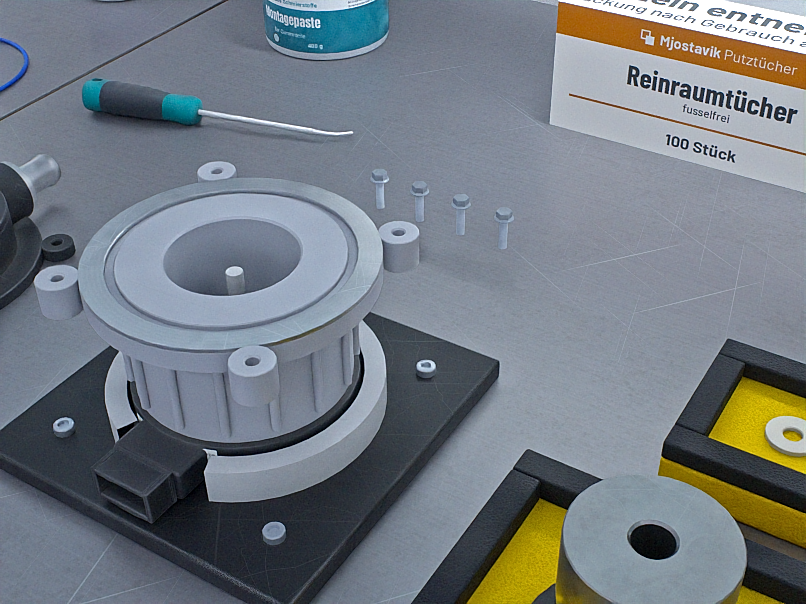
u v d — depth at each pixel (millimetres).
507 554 436
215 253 515
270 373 421
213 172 544
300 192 524
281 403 474
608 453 519
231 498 480
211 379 459
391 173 725
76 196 708
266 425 478
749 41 667
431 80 833
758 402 516
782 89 671
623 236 663
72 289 467
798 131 680
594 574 334
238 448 479
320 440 486
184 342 433
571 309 607
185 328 444
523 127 772
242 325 443
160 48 885
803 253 646
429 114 790
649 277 629
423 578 462
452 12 934
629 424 534
